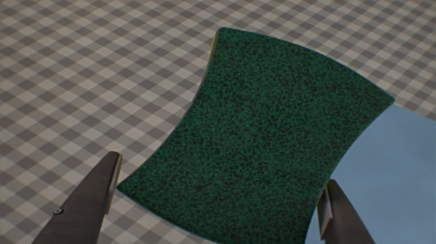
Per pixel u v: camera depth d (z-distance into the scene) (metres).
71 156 0.637
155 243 0.583
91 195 0.238
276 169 0.257
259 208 0.254
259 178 0.256
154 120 0.686
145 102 0.702
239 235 0.253
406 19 0.880
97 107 0.687
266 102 0.259
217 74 0.259
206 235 0.252
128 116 0.684
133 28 0.784
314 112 0.260
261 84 0.260
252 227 0.253
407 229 0.631
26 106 0.674
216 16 0.823
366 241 0.237
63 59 0.730
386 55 0.818
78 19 0.782
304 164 0.258
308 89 0.261
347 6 0.880
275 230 0.254
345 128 0.261
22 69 0.710
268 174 0.256
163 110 0.698
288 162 0.257
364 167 0.680
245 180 0.255
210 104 0.257
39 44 0.742
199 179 0.254
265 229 0.254
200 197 0.253
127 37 0.771
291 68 0.262
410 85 0.784
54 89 0.696
